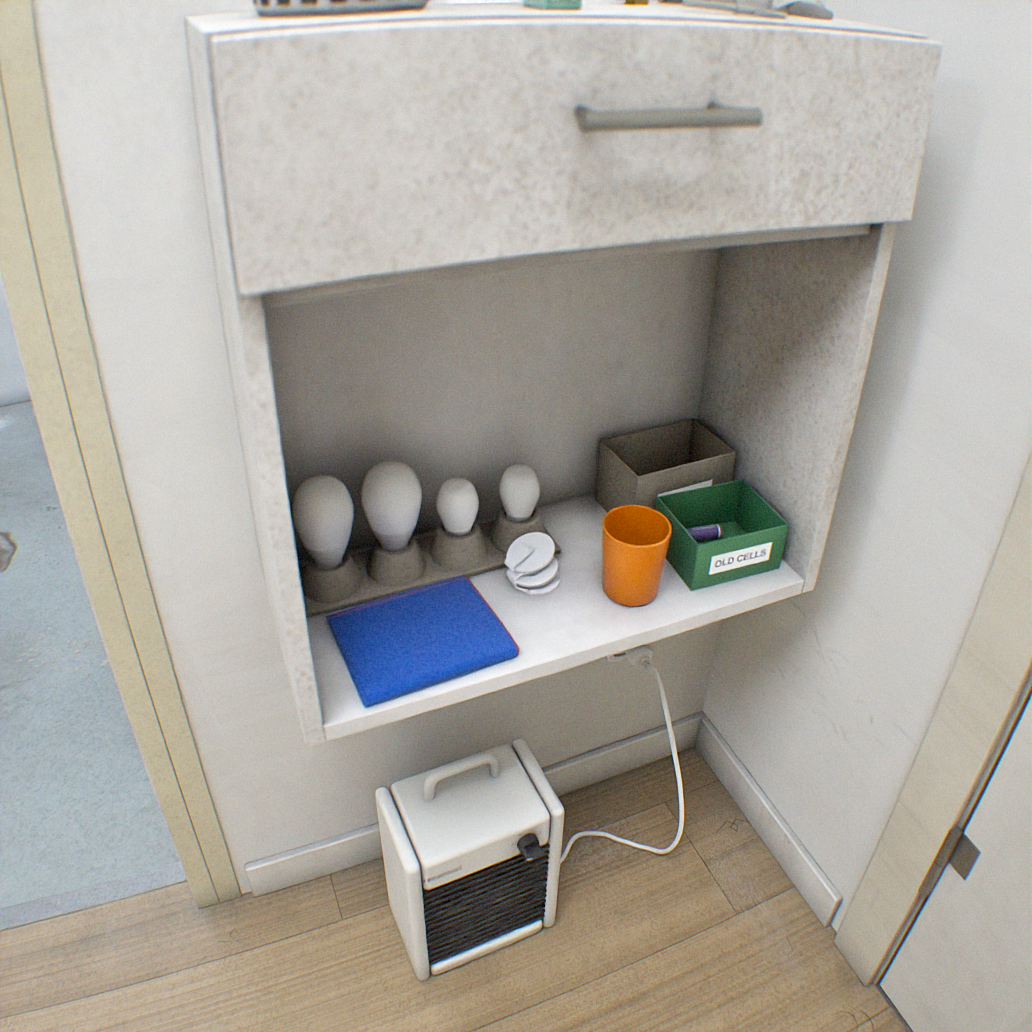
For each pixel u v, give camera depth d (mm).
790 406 789
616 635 753
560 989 963
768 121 527
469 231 488
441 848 864
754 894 1064
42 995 920
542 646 741
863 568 866
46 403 659
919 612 799
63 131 568
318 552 754
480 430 841
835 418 733
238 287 468
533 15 454
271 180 430
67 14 529
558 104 469
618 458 861
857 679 906
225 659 863
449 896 904
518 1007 945
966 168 643
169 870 1076
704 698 1236
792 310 758
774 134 533
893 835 866
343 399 765
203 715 888
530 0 504
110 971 956
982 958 775
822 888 1011
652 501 857
